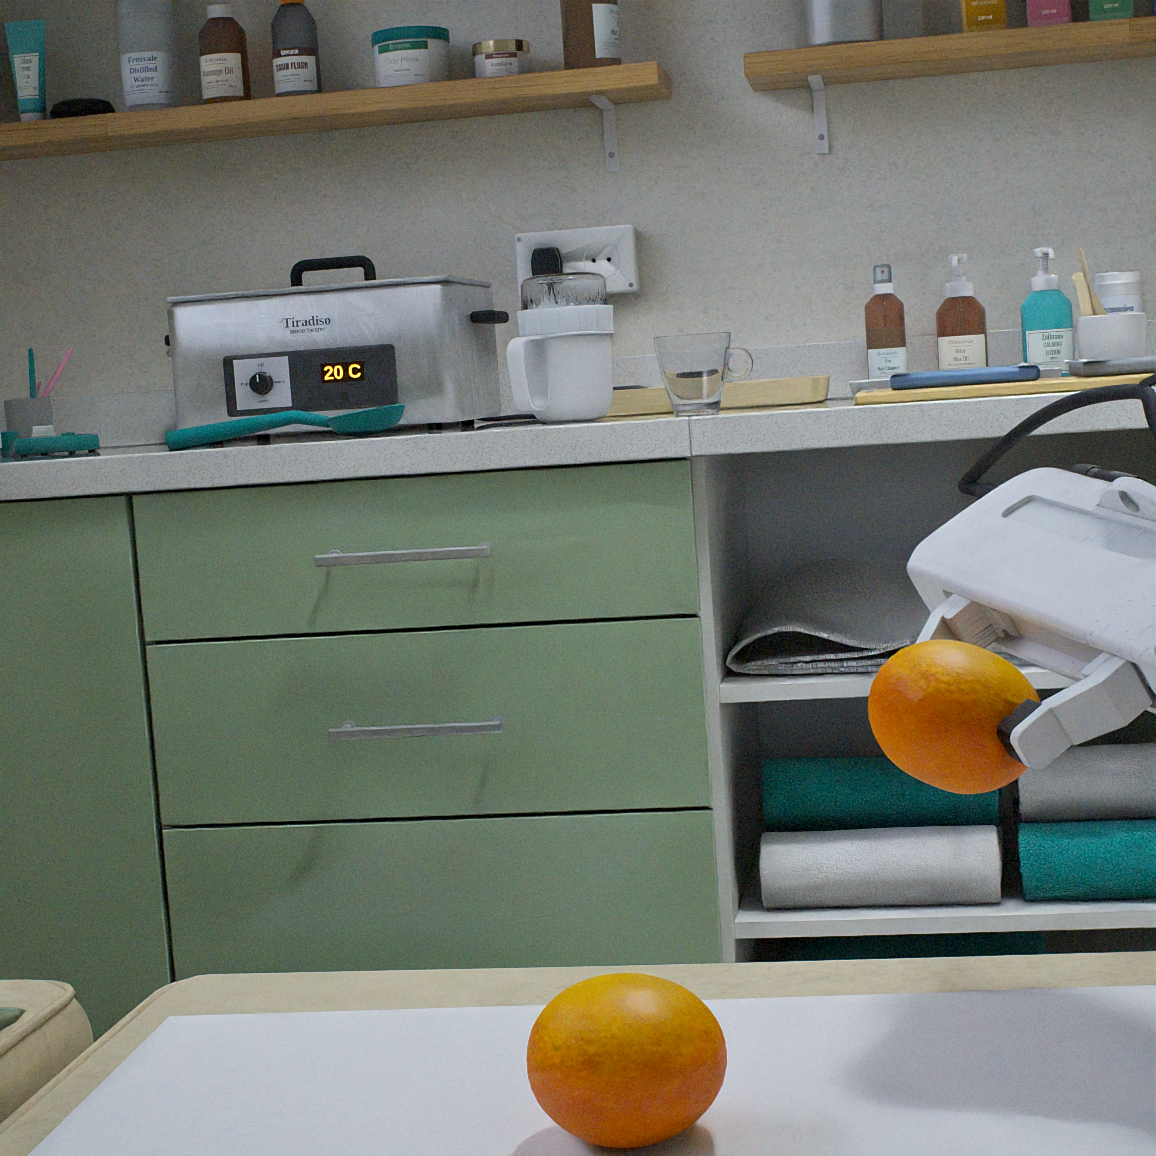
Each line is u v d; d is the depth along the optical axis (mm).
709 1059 680
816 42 2443
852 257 2582
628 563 2141
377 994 896
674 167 2604
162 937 2261
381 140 2658
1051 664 803
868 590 2307
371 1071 787
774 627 2212
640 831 2168
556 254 2570
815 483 2604
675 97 2595
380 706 2198
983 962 881
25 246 2746
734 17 2574
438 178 2652
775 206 2590
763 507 2617
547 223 2636
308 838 2226
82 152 2704
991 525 856
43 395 2705
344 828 2218
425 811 2202
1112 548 793
